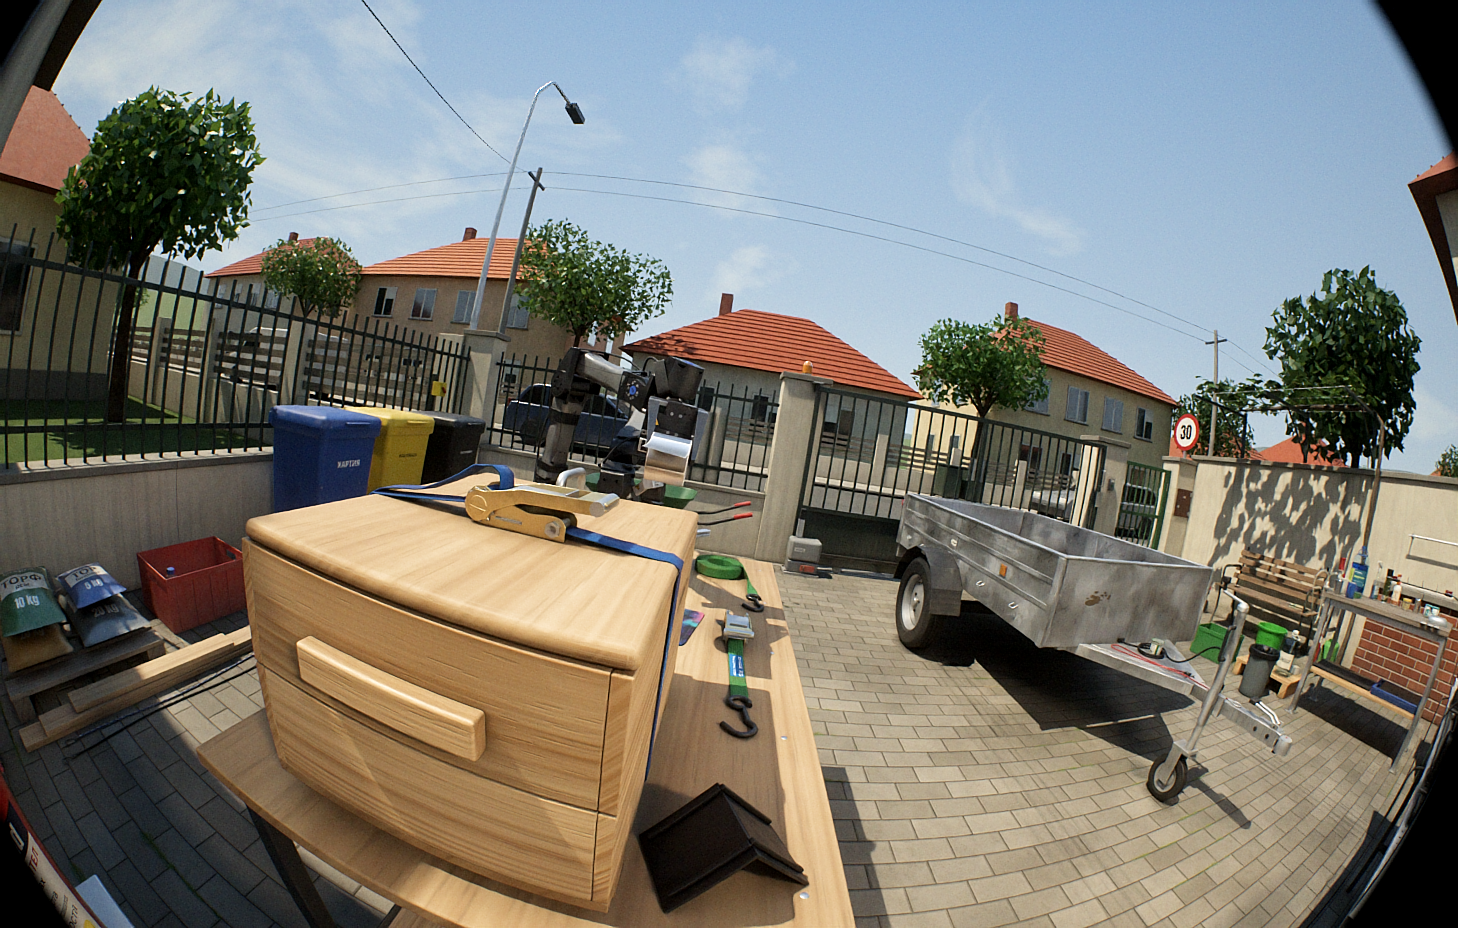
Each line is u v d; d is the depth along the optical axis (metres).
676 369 0.890
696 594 1.024
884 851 1.036
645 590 0.308
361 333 2.812
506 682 0.227
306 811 0.233
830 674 2.231
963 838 1.055
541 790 0.228
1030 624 1.722
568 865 0.230
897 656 2.504
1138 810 0.964
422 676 0.230
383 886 0.202
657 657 0.333
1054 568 1.651
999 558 2.114
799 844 0.348
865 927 0.753
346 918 0.483
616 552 0.382
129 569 1.056
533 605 0.249
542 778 0.228
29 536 0.468
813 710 1.872
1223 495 3.436
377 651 0.232
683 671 0.676
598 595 0.284
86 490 0.825
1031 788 1.257
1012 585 1.937
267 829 0.240
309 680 0.220
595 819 0.227
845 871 0.963
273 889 0.438
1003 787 1.291
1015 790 1.262
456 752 0.214
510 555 0.322
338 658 0.224
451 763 0.232
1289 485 2.439
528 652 0.226
